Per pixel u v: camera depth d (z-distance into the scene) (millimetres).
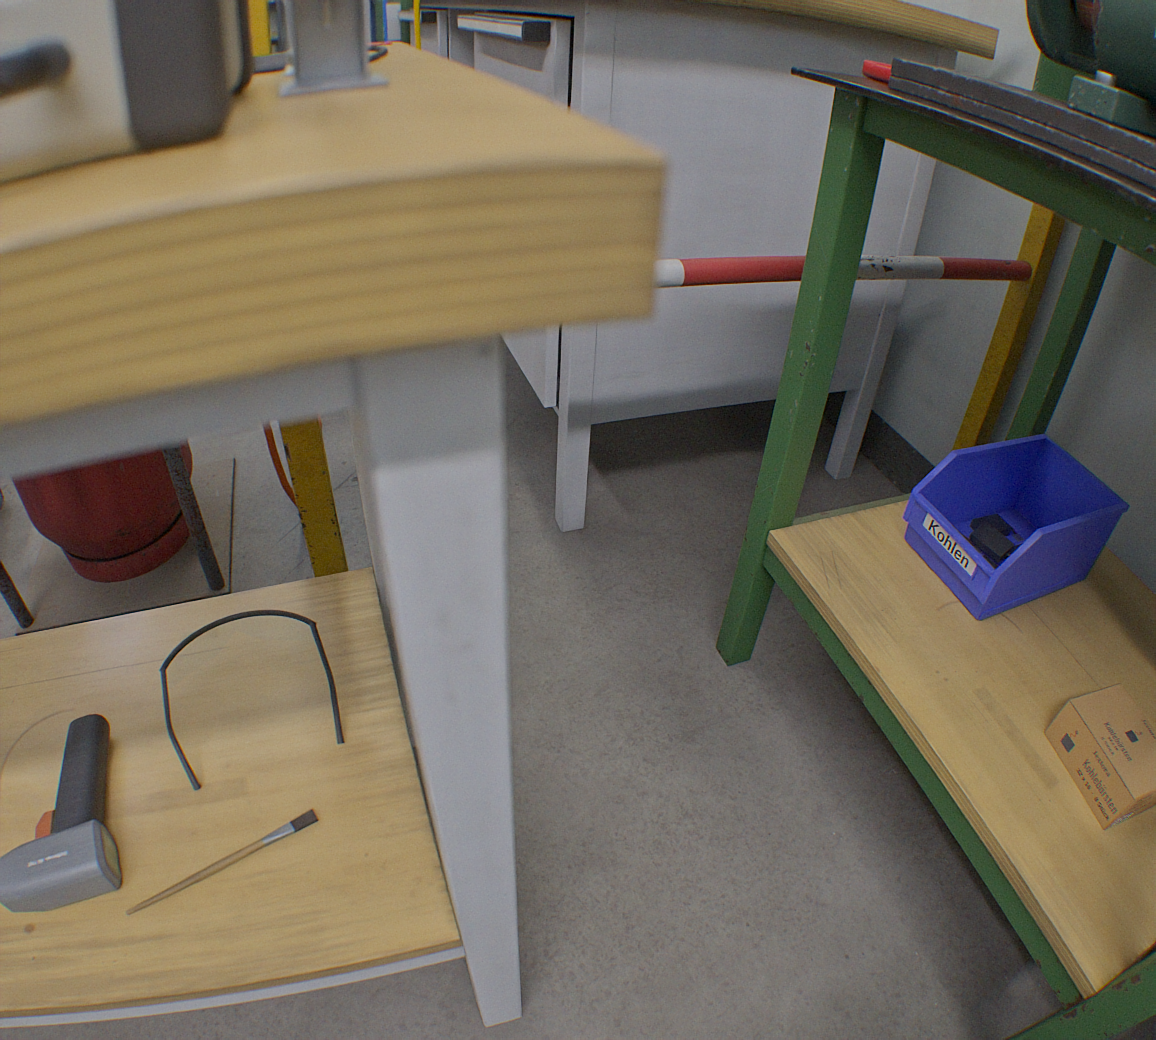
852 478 1383
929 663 703
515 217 144
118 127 150
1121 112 353
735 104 849
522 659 1018
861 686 731
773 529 859
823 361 718
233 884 476
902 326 1258
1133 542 864
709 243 973
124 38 134
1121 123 359
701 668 1016
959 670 696
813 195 970
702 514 1277
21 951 405
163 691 562
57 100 138
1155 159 320
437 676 272
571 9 759
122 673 614
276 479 1310
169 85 145
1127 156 338
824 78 537
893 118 521
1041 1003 631
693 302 1028
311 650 653
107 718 575
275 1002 640
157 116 148
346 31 240
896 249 1076
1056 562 740
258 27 459
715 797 860
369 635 671
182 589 1069
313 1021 630
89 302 123
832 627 761
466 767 318
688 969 696
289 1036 615
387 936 460
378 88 232
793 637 1064
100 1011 410
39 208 124
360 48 246
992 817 565
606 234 153
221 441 1402
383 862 503
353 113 187
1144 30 311
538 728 931
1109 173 339
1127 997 397
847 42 826
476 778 326
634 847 808
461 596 250
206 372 142
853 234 630
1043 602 775
